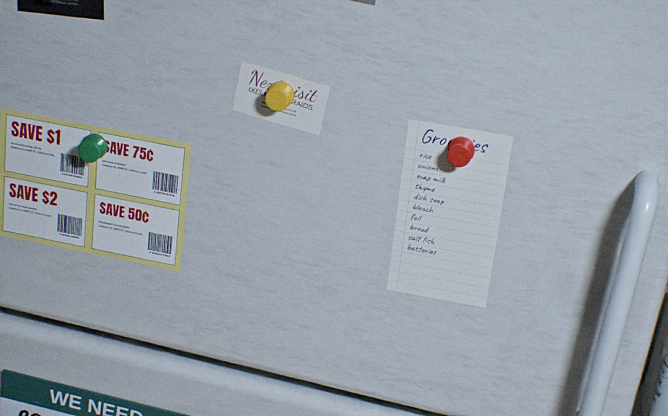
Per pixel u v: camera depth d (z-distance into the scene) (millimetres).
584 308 1405
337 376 1489
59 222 1488
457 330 1441
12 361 1564
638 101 1318
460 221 1397
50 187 1475
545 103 1336
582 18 1300
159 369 1531
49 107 1442
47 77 1430
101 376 1548
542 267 1398
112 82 1418
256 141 1410
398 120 1372
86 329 1563
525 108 1342
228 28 1372
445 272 1420
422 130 1371
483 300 1423
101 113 1432
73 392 1558
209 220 1452
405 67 1351
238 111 1401
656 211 1353
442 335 1447
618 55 1306
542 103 1337
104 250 1489
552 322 1417
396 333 1456
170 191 1449
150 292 1497
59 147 1456
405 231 1413
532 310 1417
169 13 1379
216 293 1482
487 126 1356
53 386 1560
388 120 1374
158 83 1408
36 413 1578
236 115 1404
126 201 1463
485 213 1389
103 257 1493
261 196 1431
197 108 1409
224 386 1522
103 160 1451
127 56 1404
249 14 1363
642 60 1303
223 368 1534
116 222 1474
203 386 1526
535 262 1397
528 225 1385
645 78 1309
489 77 1338
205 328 1500
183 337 1509
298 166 1410
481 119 1355
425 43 1339
